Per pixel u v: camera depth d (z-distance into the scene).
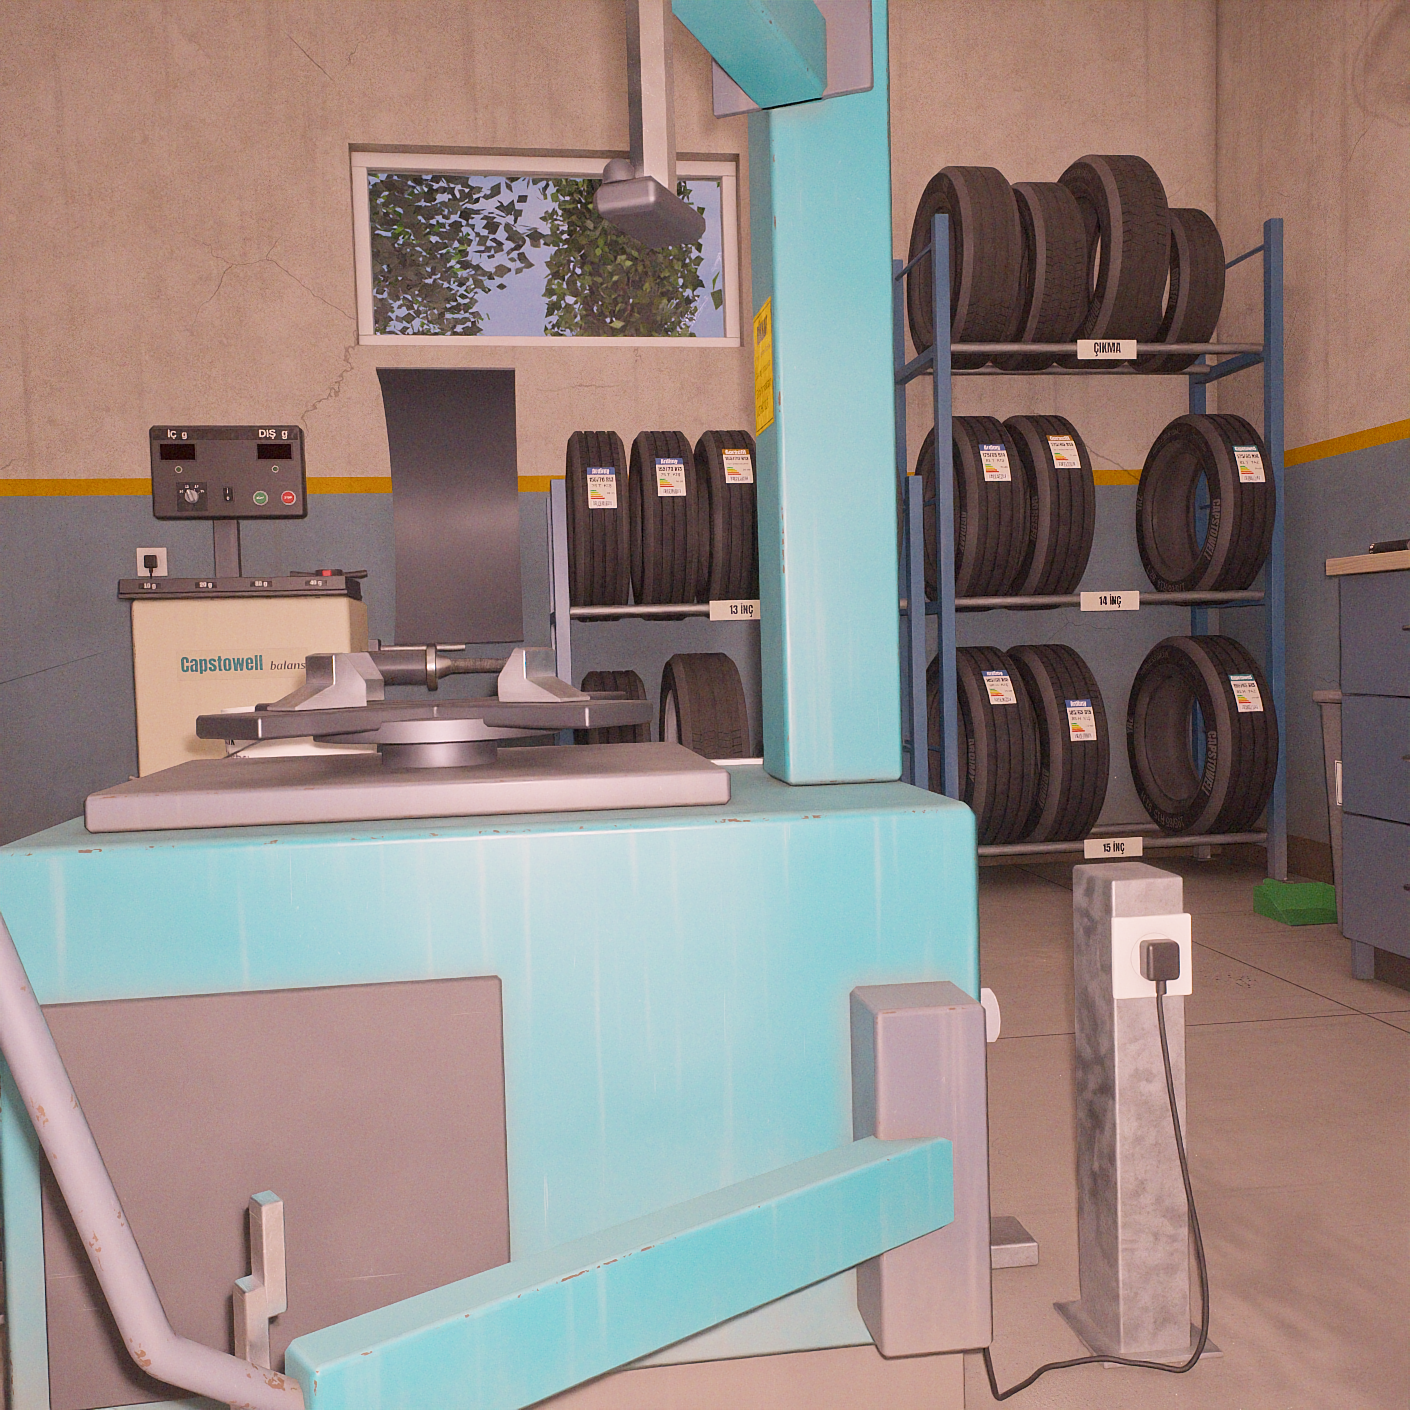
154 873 1.128
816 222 1.392
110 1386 1.125
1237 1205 1.767
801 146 1.387
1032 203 3.828
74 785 4.030
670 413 4.240
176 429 3.470
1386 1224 1.702
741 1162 1.210
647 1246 0.951
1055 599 3.926
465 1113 1.158
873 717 1.422
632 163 1.039
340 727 1.258
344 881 1.150
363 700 1.314
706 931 1.197
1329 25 3.851
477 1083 1.159
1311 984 2.855
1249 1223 1.713
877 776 1.426
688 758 1.394
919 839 1.222
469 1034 1.156
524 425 4.176
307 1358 0.813
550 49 4.142
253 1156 1.134
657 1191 1.200
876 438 1.411
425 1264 1.158
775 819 1.207
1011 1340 1.442
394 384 3.718
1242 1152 1.945
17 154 3.938
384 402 3.791
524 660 1.312
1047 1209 1.767
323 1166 1.143
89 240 3.975
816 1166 1.082
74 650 4.015
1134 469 4.468
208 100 4.006
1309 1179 1.845
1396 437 3.613
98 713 4.032
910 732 3.869
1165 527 4.433
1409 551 2.609
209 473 3.486
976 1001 1.152
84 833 1.195
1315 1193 1.799
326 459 4.096
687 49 4.202
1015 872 4.306
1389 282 3.623
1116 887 1.379
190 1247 1.130
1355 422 3.782
